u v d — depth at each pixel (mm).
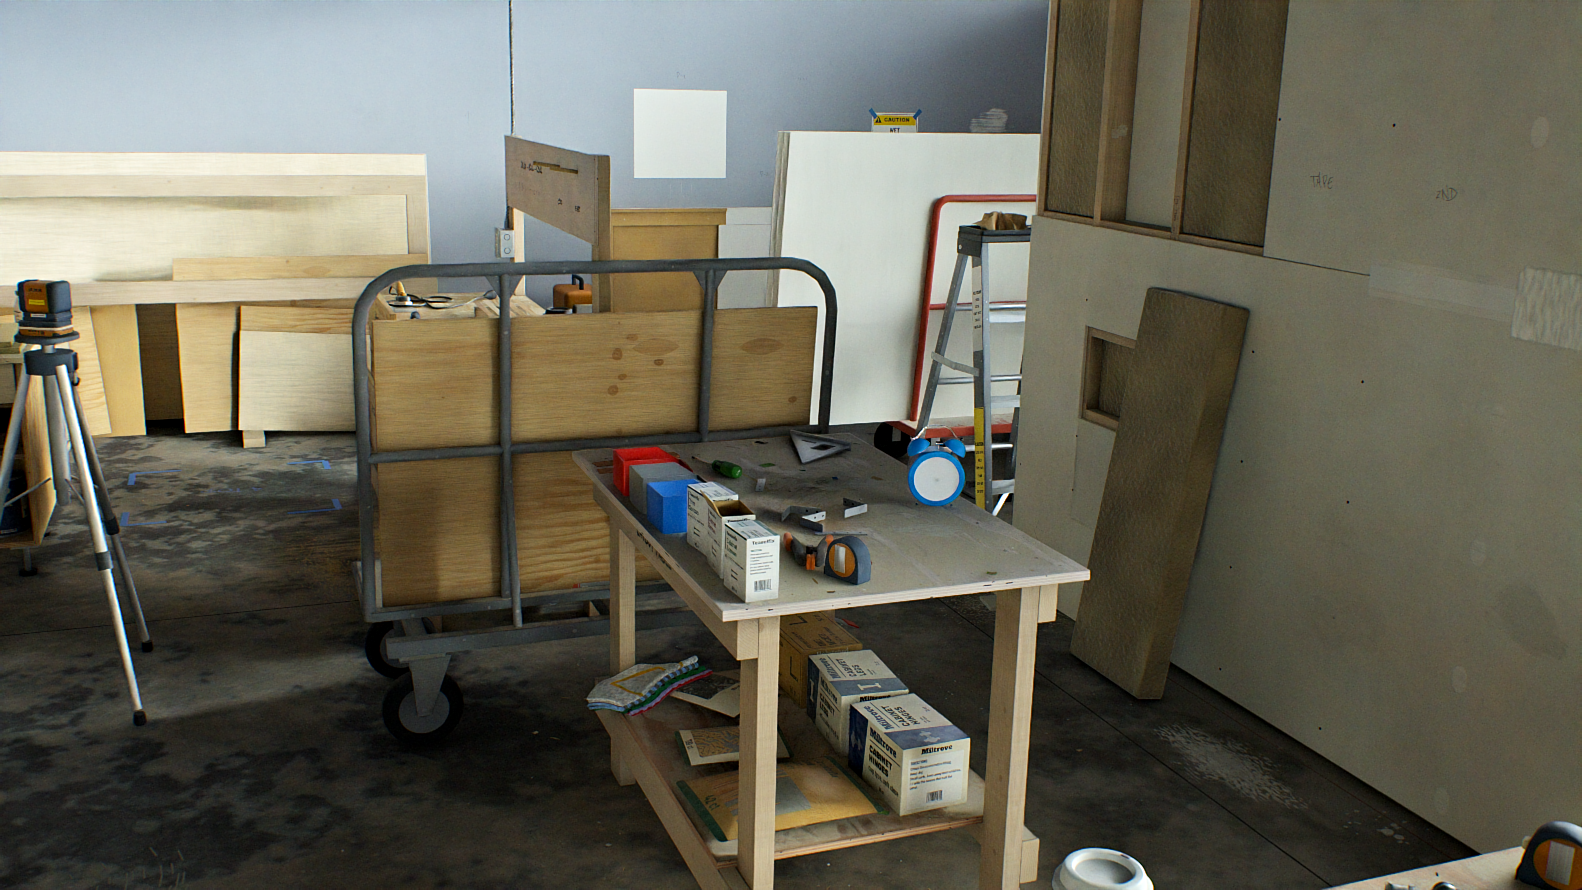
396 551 3704
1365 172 3437
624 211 7565
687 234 7751
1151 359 4090
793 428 3964
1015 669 2680
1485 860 1709
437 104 7140
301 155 6857
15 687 3946
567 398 3727
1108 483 4229
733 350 3847
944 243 5982
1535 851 1642
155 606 4563
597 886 3050
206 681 4016
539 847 3198
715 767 3014
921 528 2857
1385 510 3449
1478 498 3188
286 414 6681
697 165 7687
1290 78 3654
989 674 4202
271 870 3079
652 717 3242
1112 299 4452
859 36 7844
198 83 6736
